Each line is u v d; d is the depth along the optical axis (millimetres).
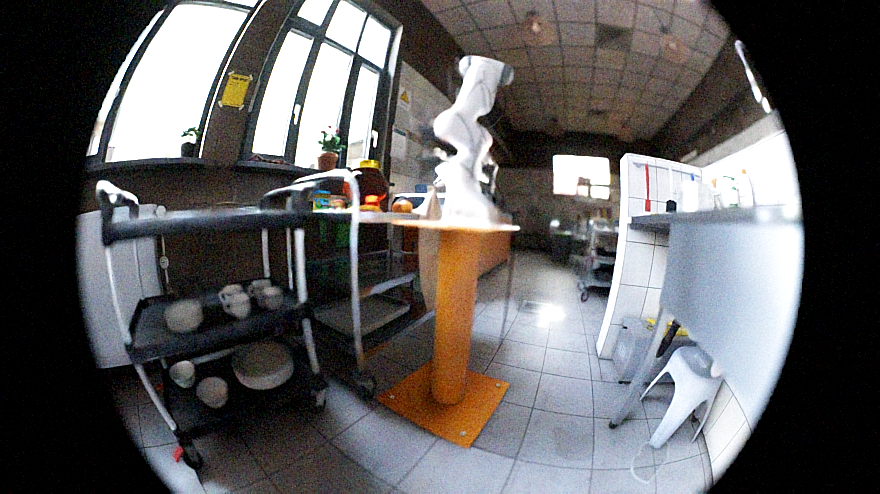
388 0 1427
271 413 588
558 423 673
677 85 1758
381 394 882
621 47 1762
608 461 391
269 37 730
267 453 389
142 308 263
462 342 801
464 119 677
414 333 1508
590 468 395
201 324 393
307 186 629
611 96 3272
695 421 290
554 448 545
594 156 5518
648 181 852
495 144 5269
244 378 503
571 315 1813
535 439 612
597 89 3231
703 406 289
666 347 635
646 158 883
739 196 331
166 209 523
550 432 633
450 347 798
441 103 2659
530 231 6184
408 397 868
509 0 1651
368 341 904
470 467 514
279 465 364
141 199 359
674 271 445
